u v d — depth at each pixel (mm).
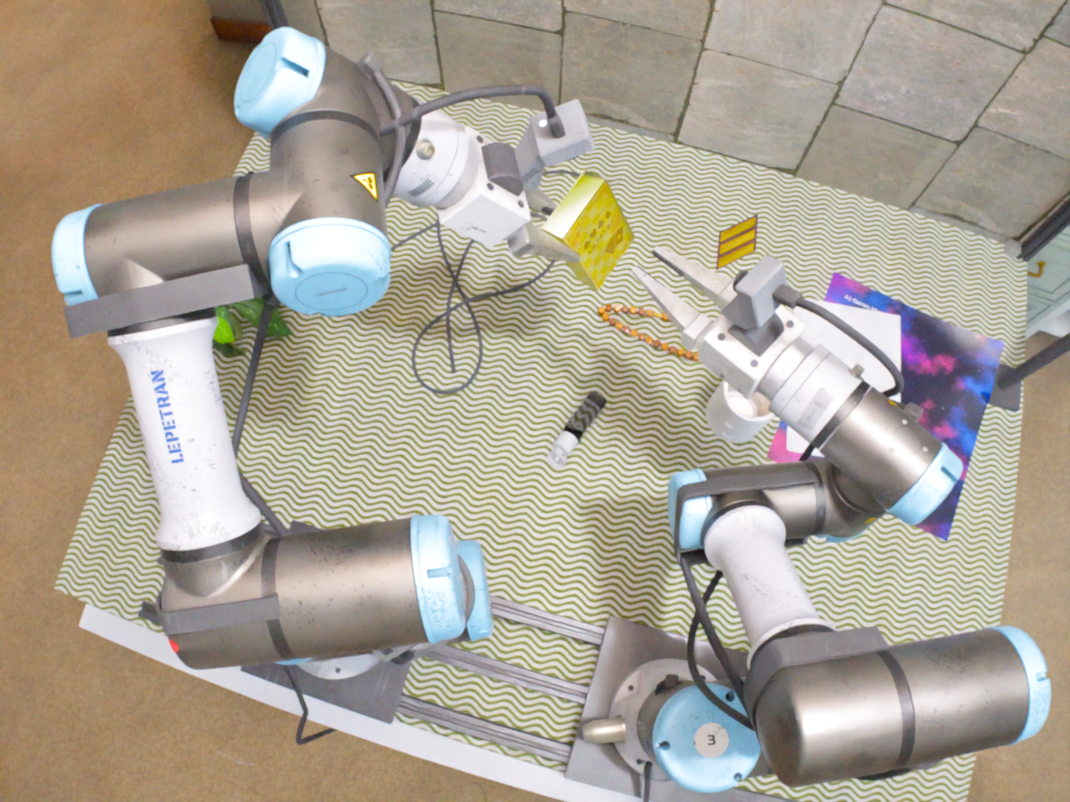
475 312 961
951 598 841
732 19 798
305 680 802
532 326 954
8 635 1538
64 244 368
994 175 874
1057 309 1504
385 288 395
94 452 1670
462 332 953
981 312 955
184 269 376
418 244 993
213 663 419
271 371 941
